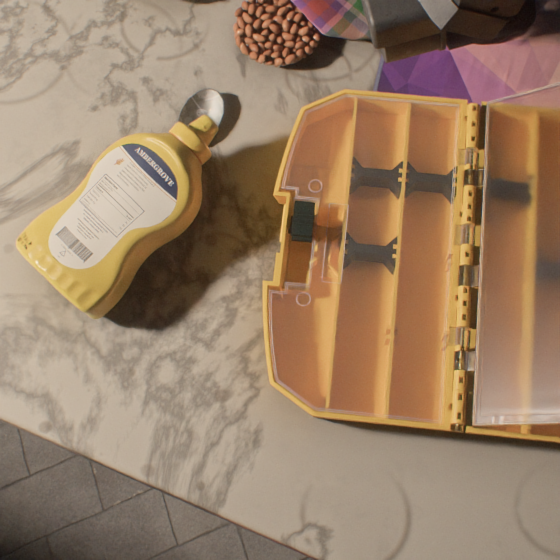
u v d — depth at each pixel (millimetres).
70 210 771
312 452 759
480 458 756
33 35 889
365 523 741
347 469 755
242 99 864
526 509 743
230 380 779
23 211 831
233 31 888
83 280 751
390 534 738
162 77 873
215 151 848
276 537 739
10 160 847
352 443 761
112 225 761
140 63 878
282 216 826
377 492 749
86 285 751
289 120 857
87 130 856
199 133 790
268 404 773
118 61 879
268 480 753
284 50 859
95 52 882
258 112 860
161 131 855
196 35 887
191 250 817
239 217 827
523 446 759
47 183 839
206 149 788
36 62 880
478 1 650
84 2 900
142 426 768
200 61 878
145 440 764
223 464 757
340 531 739
